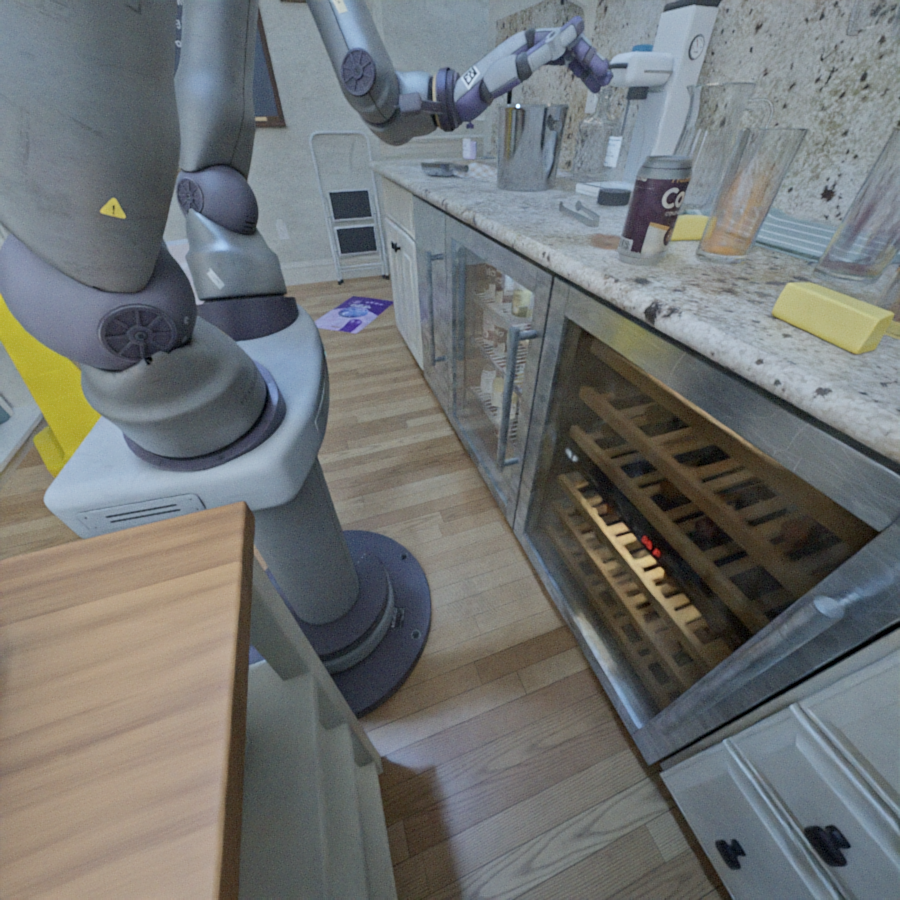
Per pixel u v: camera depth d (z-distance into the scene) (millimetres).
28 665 209
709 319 402
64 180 207
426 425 1762
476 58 2734
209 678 203
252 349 586
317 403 509
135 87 205
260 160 2687
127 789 170
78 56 186
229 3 475
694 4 788
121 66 197
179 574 250
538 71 1445
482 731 889
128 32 192
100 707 194
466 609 1108
